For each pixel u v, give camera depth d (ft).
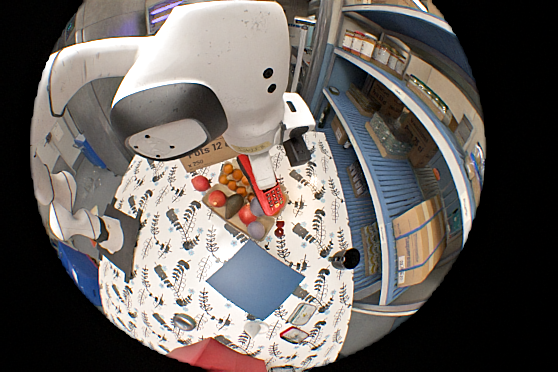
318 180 2.169
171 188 1.906
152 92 0.226
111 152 2.665
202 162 2.111
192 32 0.173
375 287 1.858
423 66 3.007
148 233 1.365
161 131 0.274
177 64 0.216
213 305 0.871
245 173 1.191
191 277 1.099
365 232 1.932
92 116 1.661
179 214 1.657
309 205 1.879
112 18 0.862
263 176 0.768
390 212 1.183
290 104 0.619
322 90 3.629
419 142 1.553
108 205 1.362
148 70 0.207
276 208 1.163
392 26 1.212
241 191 1.729
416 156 1.628
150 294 0.723
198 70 0.238
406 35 1.084
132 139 0.262
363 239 1.904
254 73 0.269
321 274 1.189
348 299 0.820
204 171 2.172
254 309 0.701
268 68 0.272
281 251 1.444
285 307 0.899
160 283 0.914
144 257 1.103
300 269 1.268
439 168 3.038
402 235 0.821
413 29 0.630
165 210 1.656
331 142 3.760
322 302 0.885
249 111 0.369
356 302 0.786
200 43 0.193
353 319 1.131
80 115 1.596
